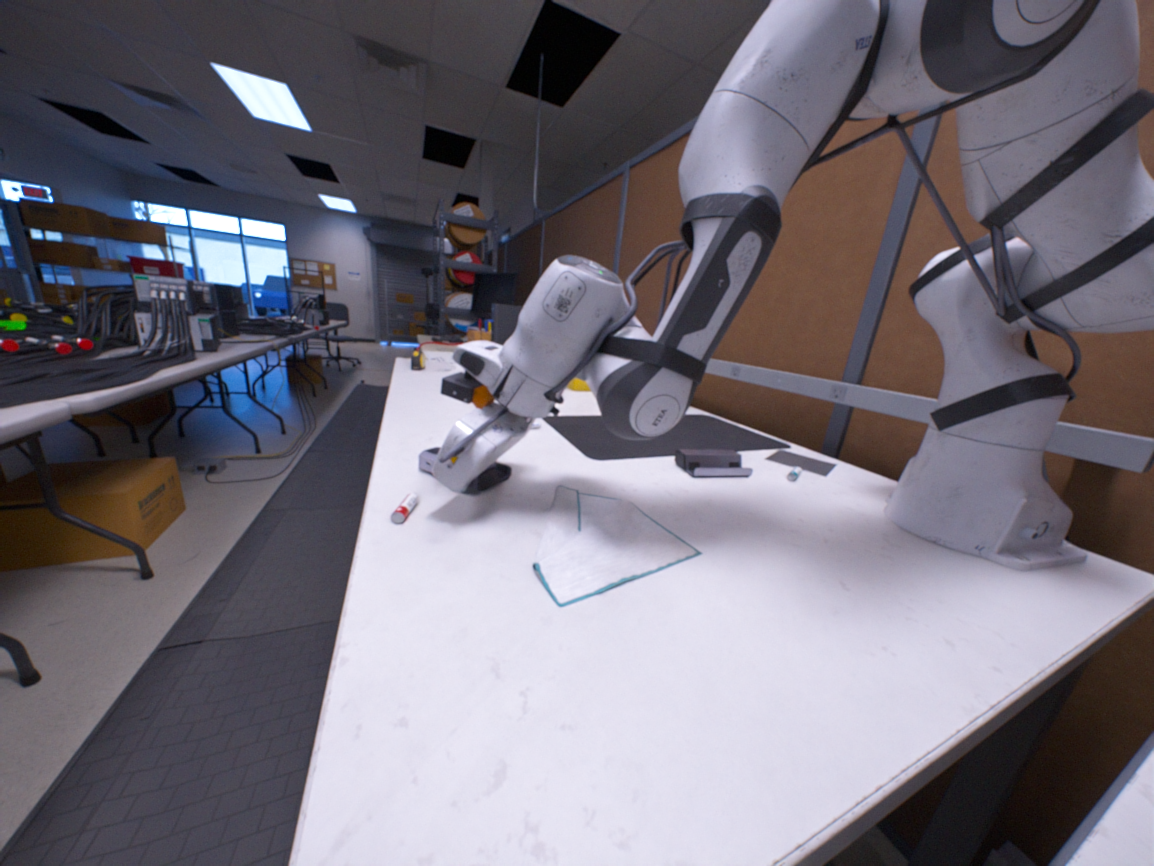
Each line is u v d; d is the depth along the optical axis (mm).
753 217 321
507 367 419
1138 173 349
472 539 405
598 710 240
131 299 2029
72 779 834
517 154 4835
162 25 3071
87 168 6674
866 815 207
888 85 330
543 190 5930
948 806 617
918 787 237
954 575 431
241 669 1127
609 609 325
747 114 320
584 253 2147
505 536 416
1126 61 309
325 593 1448
